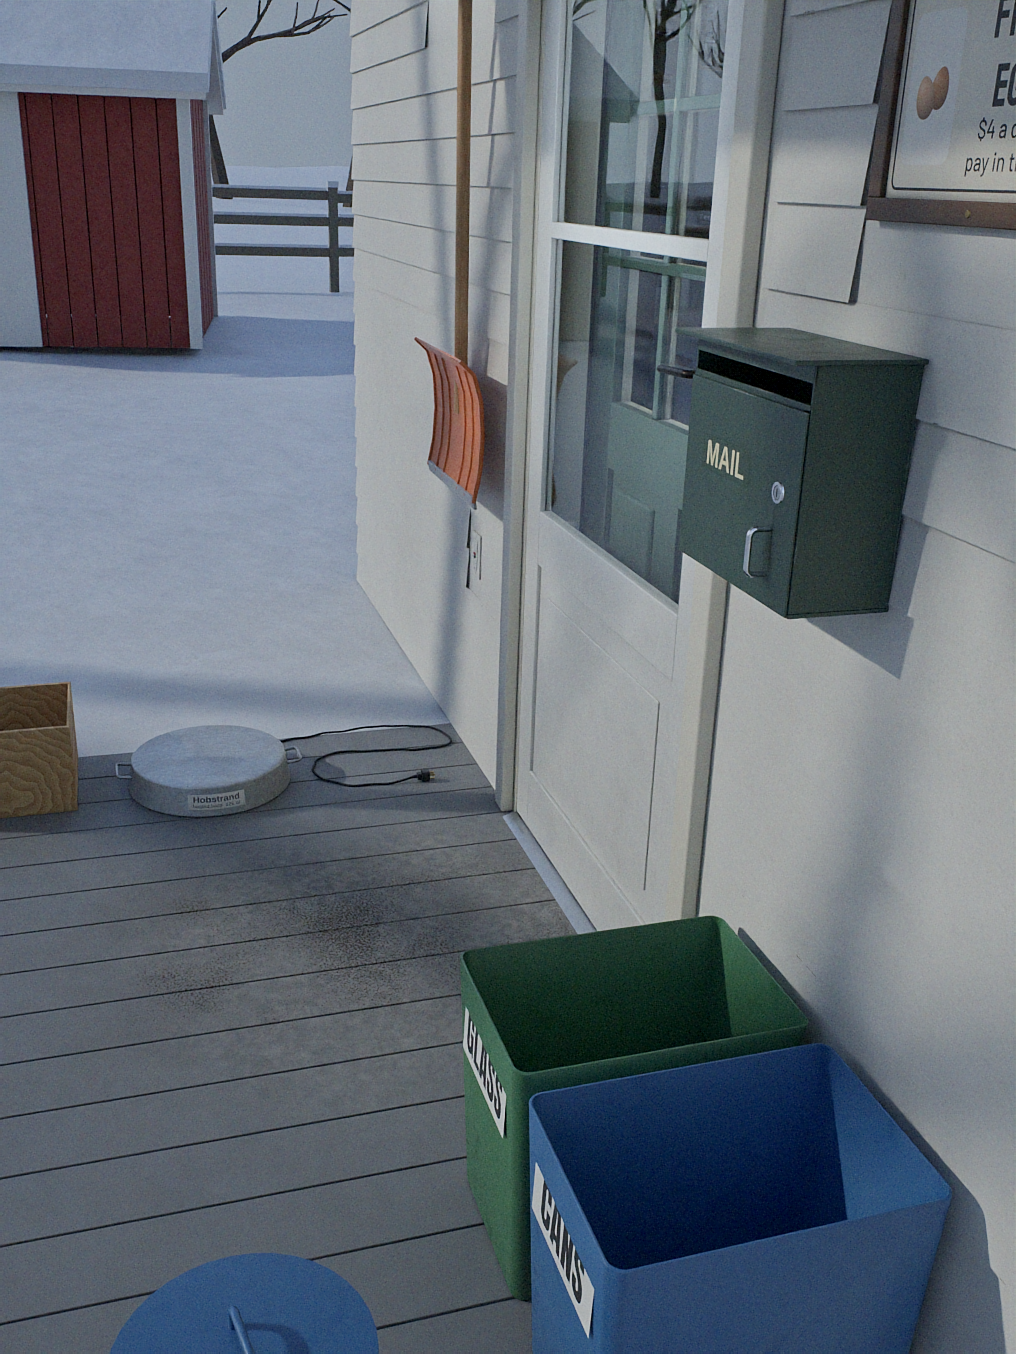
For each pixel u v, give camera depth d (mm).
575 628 2631
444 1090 2182
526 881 2841
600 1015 1974
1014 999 1370
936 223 1368
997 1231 1424
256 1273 1459
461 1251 1856
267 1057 2249
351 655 4159
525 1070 1966
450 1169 2009
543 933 2647
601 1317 1368
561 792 2815
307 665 4062
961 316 1369
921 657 1477
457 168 2886
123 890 2753
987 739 1370
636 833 2398
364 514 4693
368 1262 1832
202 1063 2228
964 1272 1491
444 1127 2097
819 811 1717
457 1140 2070
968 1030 1442
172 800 3066
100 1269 1806
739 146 1742
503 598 2986
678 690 2151
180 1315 1402
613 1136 1634
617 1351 1371
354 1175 1990
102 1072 2198
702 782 2058
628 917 2458
